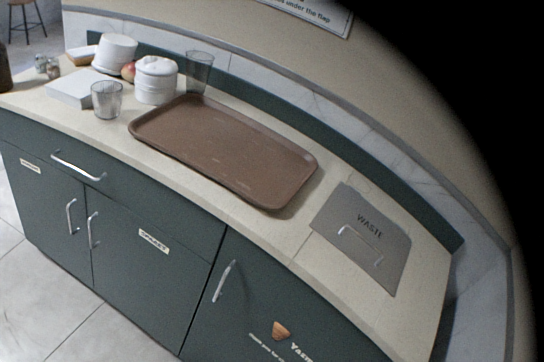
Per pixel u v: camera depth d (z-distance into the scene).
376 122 0.659
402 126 0.607
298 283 0.741
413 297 0.668
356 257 0.693
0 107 0.969
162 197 0.855
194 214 0.824
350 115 0.711
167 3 0.754
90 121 0.851
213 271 0.940
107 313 1.689
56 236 1.462
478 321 0.626
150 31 0.896
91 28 1.009
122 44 0.821
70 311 1.694
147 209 0.934
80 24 1.013
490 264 0.628
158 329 1.451
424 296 0.671
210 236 0.845
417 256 0.714
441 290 0.680
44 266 1.782
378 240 0.716
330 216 0.733
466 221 0.628
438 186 0.641
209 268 0.943
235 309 0.993
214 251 0.876
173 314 1.274
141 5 0.809
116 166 0.875
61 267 1.779
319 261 0.691
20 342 1.643
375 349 0.682
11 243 1.838
